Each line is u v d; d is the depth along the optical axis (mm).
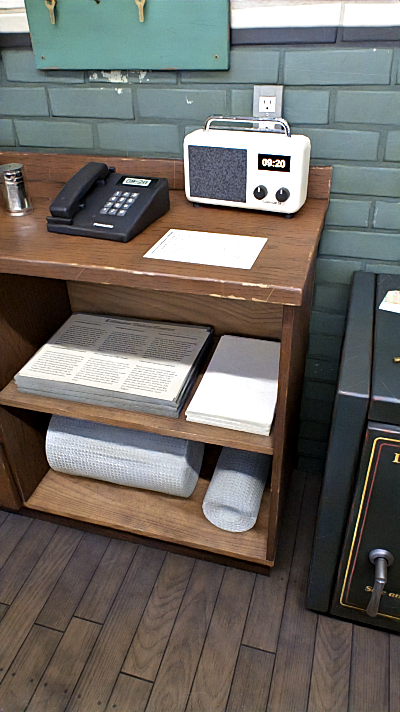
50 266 971
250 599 1366
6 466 1417
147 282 928
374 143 1133
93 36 1155
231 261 941
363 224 1231
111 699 1182
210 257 958
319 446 1645
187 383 1257
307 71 1094
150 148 1281
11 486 1453
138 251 993
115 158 1295
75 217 1077
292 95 1126
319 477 1700
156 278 918
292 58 1089
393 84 1065
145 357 1335
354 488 1000
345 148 1154
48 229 1083
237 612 1339
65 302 1569
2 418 1346
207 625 1314
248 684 1199
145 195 1094
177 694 1187
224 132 1103
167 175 1280
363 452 934
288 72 1105
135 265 942
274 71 1111
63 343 1401
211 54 1107
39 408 1278
